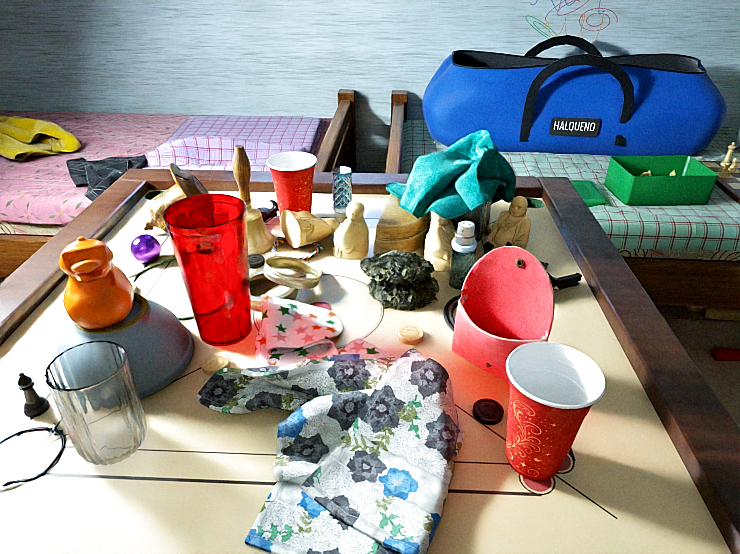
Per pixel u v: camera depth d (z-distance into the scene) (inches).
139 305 24.08
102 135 66.15
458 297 28.80
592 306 28.45
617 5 66.50
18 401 22.62
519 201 31.60
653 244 47.78
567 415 17.04
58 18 71.90
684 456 20.03
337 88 74.14
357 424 20.16
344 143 69.04
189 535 17.65
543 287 21.43
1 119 61.42
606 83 58.40
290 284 28.30
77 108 78.26
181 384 23.49
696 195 49.71
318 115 76.30
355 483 18.64
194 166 52.48
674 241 47.55
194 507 18.50
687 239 47.41
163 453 20.40
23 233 52.34
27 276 29.29
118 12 70.98
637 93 58.17
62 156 60.67
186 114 77.56
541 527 17.92
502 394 23.04
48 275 29.38
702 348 59.77
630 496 18.91
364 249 32.46
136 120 72.19
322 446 20.37
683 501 18.75
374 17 69.13
